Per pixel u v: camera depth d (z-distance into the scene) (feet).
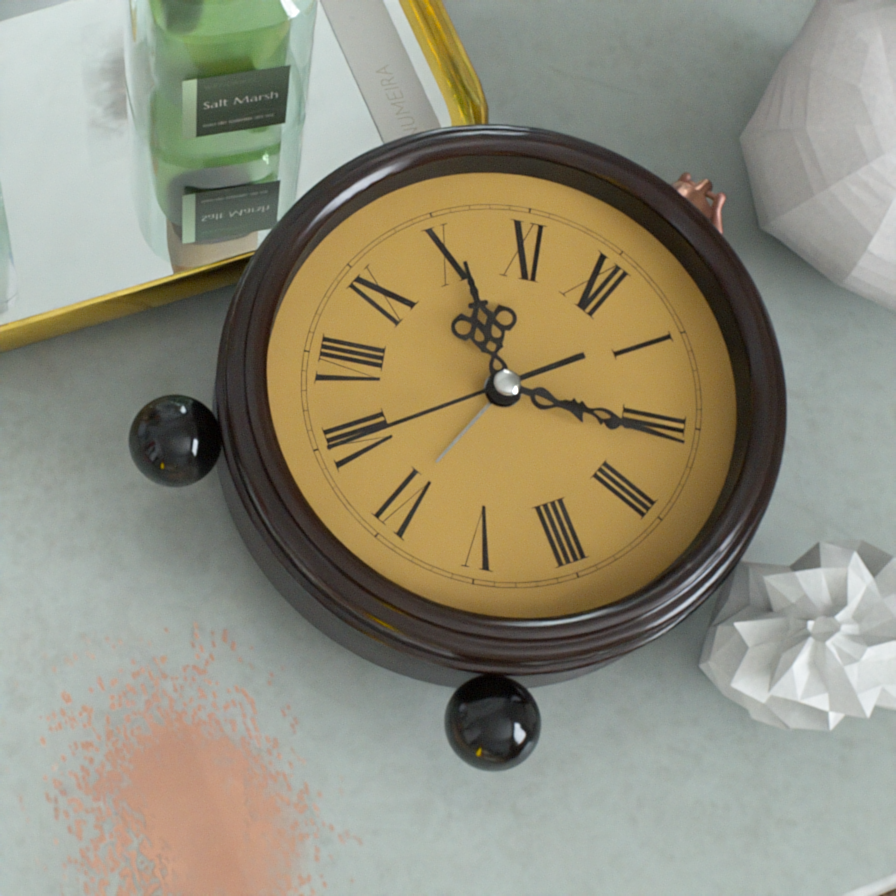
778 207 1.569
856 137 1.515
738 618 1.440
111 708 1.477
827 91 1.526
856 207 1.528
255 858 1.433
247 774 1.458
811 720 1.413
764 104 1.576
